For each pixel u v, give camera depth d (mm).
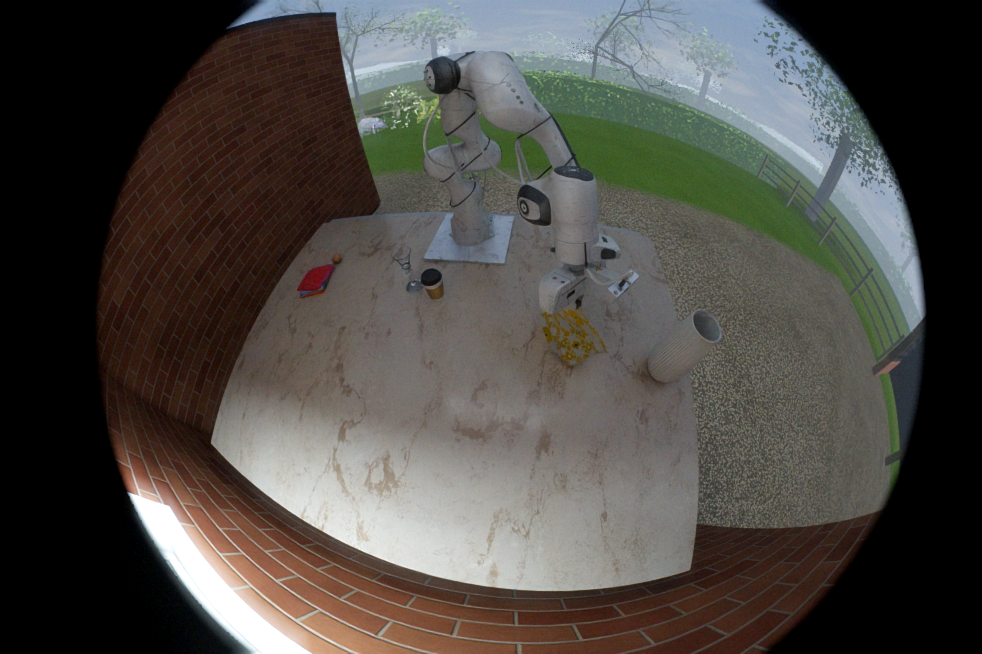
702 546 544
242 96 464
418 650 147
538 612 326
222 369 944
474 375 684
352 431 584
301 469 503
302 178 1446
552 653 170
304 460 519
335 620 148
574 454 571
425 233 1016
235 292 1045
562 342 707
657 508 477
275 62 508
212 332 862
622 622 238
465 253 920
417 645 161
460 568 412
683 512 458
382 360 702
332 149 1672
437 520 478
